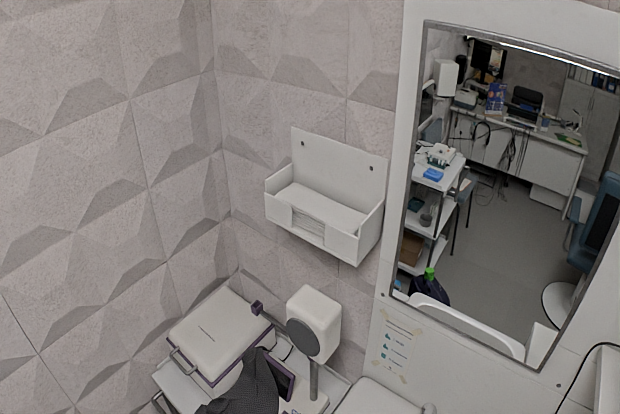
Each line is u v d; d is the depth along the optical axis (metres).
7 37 0.549
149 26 0.806
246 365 1.081
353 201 0.844
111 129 0.821
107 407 1.009
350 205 0.856
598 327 0.529
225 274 1.378
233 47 0.915
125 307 1.007
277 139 0.971
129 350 1.074
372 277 0.911
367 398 1.003
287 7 0.758
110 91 0.790
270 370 1.017
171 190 1.048
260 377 1.046
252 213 1.159
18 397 0.732
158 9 0.818
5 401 0.701
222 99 1.038
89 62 0.706
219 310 1.173
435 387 0.890
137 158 0.925
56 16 0.628
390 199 0.759
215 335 1.089
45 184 0.715
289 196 0.871
